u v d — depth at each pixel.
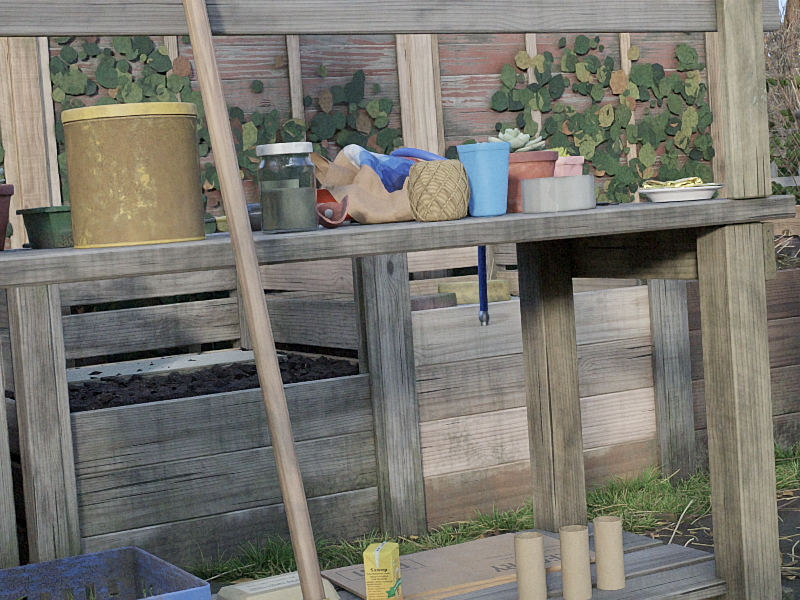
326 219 1.921
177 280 4.351
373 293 3.685
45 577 2.078
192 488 3.489
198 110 4.591
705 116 5.586
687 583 2.180
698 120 5.571
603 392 4.074
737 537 2.153
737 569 2.159
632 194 5.431
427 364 3.796
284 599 2.025
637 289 4.123
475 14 1.898
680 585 2.172
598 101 5.365
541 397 2.555
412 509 3.751
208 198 4.638
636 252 2.406
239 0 1.738
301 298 4.549
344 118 4.841
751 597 2.150
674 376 4.158
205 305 4.395
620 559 2.176
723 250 2.122
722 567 2.187
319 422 3.649
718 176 5.631
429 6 1.864
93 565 2.112
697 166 5.570
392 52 4.946
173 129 1.764
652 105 5.461
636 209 2.015
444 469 3.828
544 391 2.545
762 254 2.146
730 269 2.118
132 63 4.507
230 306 4.435
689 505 3.676
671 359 4.151
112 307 4.469
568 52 5.271
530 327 2.564
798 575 3.105
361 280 3.727
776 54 15.872
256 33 1.752
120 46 4.464
